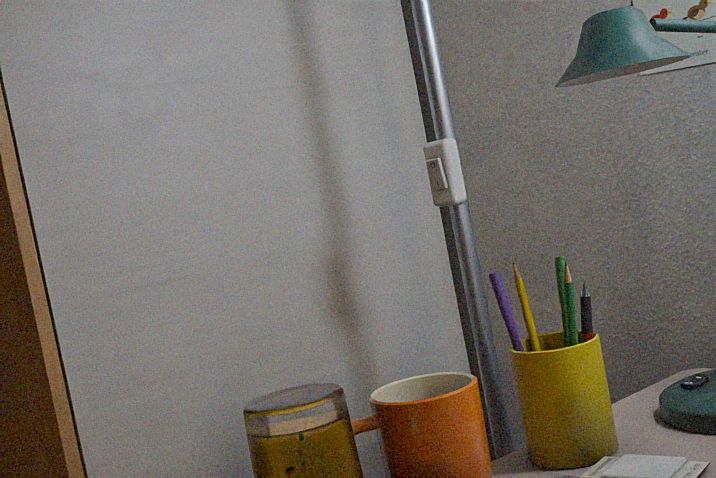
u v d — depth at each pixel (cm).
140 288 96.3
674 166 94.7
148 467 95.4
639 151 97.8
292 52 110.4
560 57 104.1
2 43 89.5
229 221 103.4
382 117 118.2
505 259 117.6
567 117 104.9
